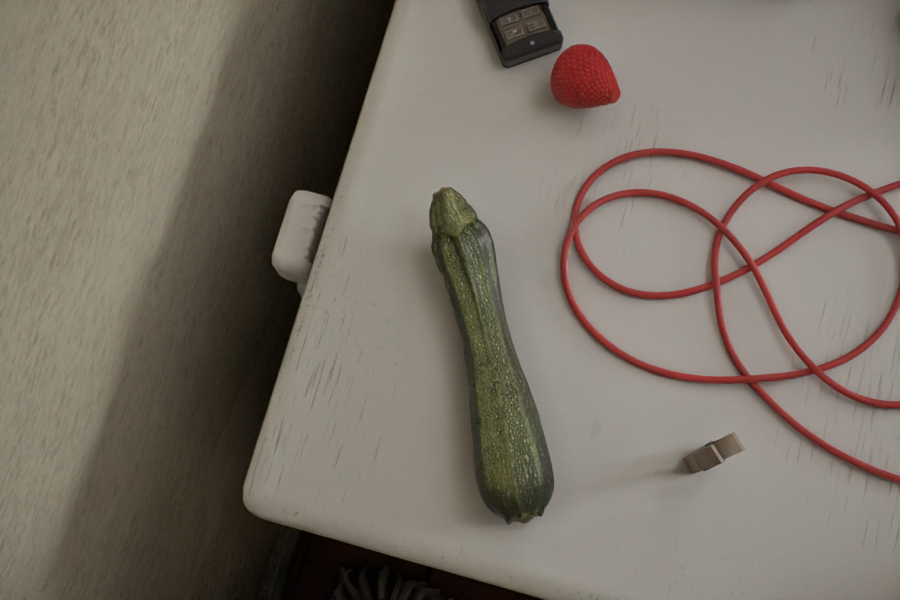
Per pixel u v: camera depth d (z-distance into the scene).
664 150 0.640
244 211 0.832
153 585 0.860
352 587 1.280
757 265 0.627
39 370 0.550
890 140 0.646
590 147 0.646
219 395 0.903
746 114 0.649
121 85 0.556
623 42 0.659
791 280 0.629
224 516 1.037
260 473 0.609
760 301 0.627
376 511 0.604
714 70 0.655
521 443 0.574
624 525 0.602
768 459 0.609
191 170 0.692
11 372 0.520
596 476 0.607
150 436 0.753
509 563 0.598
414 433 0.612
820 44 0.658
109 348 0.635
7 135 0.458
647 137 0.647
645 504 0.604
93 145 0.542
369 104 0.654
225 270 0.824
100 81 0.531
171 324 0.733
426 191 0.641
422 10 0.664
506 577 0.599
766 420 0.613
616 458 0.609
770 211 0.637
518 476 0.568
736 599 0.594
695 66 0.656
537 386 0.617
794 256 0.632
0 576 0.570
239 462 1.039
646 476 0.607
